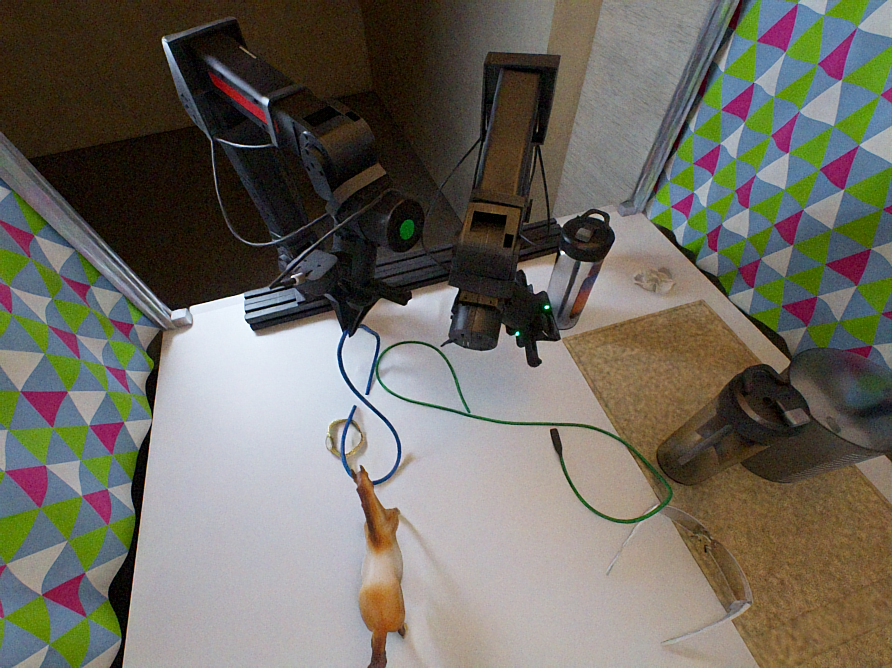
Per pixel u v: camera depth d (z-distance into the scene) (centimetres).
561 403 70.7
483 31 135.5
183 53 45.5
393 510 51.8
